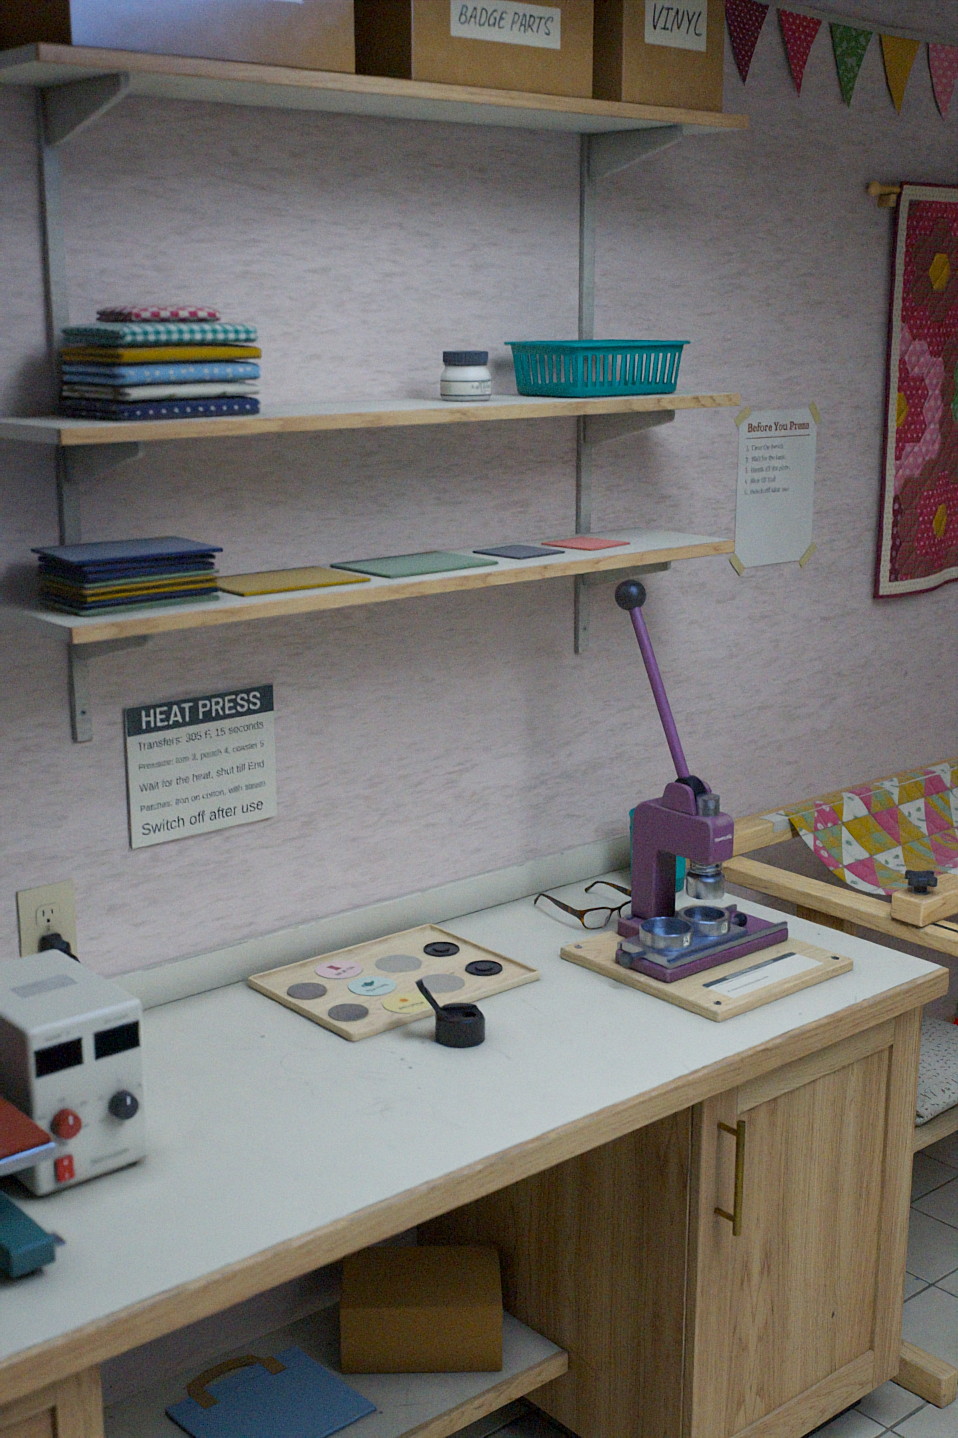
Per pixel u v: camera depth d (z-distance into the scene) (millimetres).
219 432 2064
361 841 2624
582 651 2842
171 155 2210
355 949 2600
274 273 2342
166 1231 1827
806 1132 2464
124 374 2009
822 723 3324
